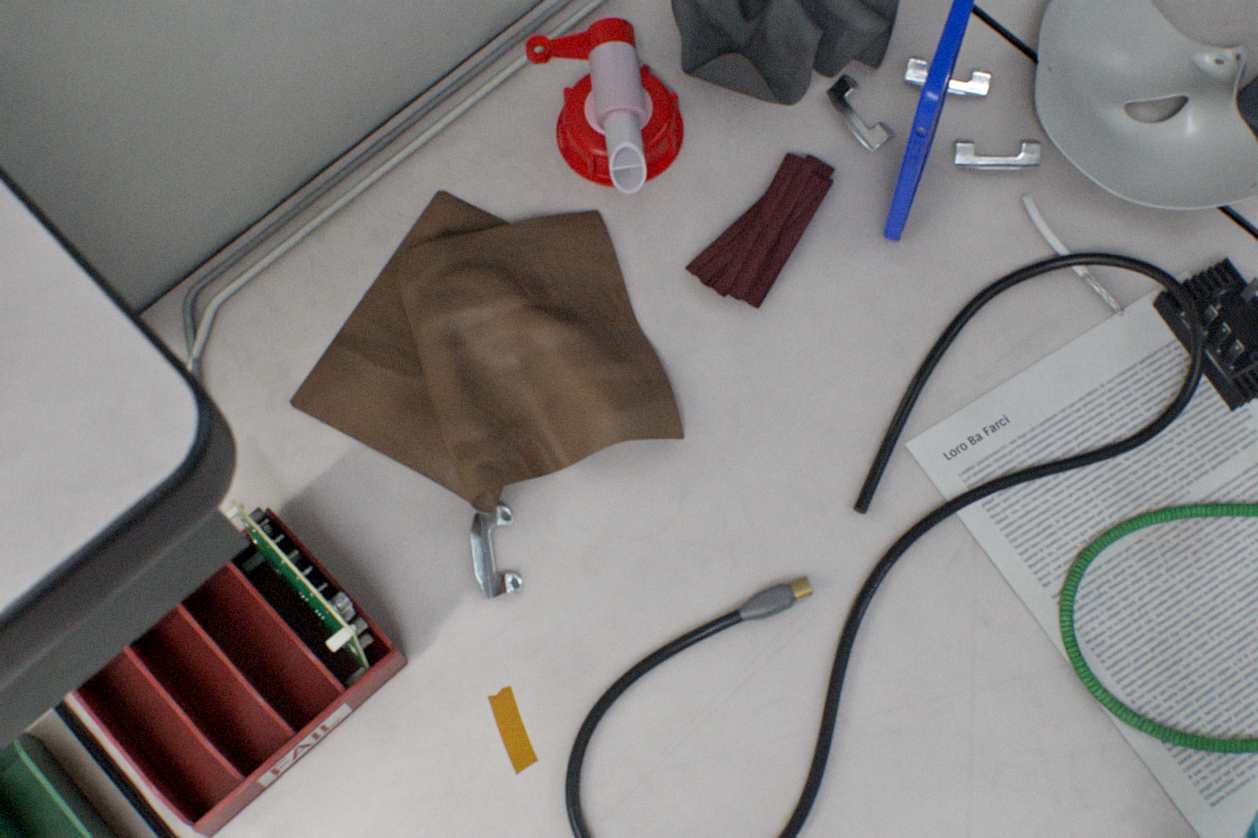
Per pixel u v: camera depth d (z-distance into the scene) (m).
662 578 0.878
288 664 0.860
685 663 0.860
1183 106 0.983
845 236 0.954
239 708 0.851
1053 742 0.841
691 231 0.957
